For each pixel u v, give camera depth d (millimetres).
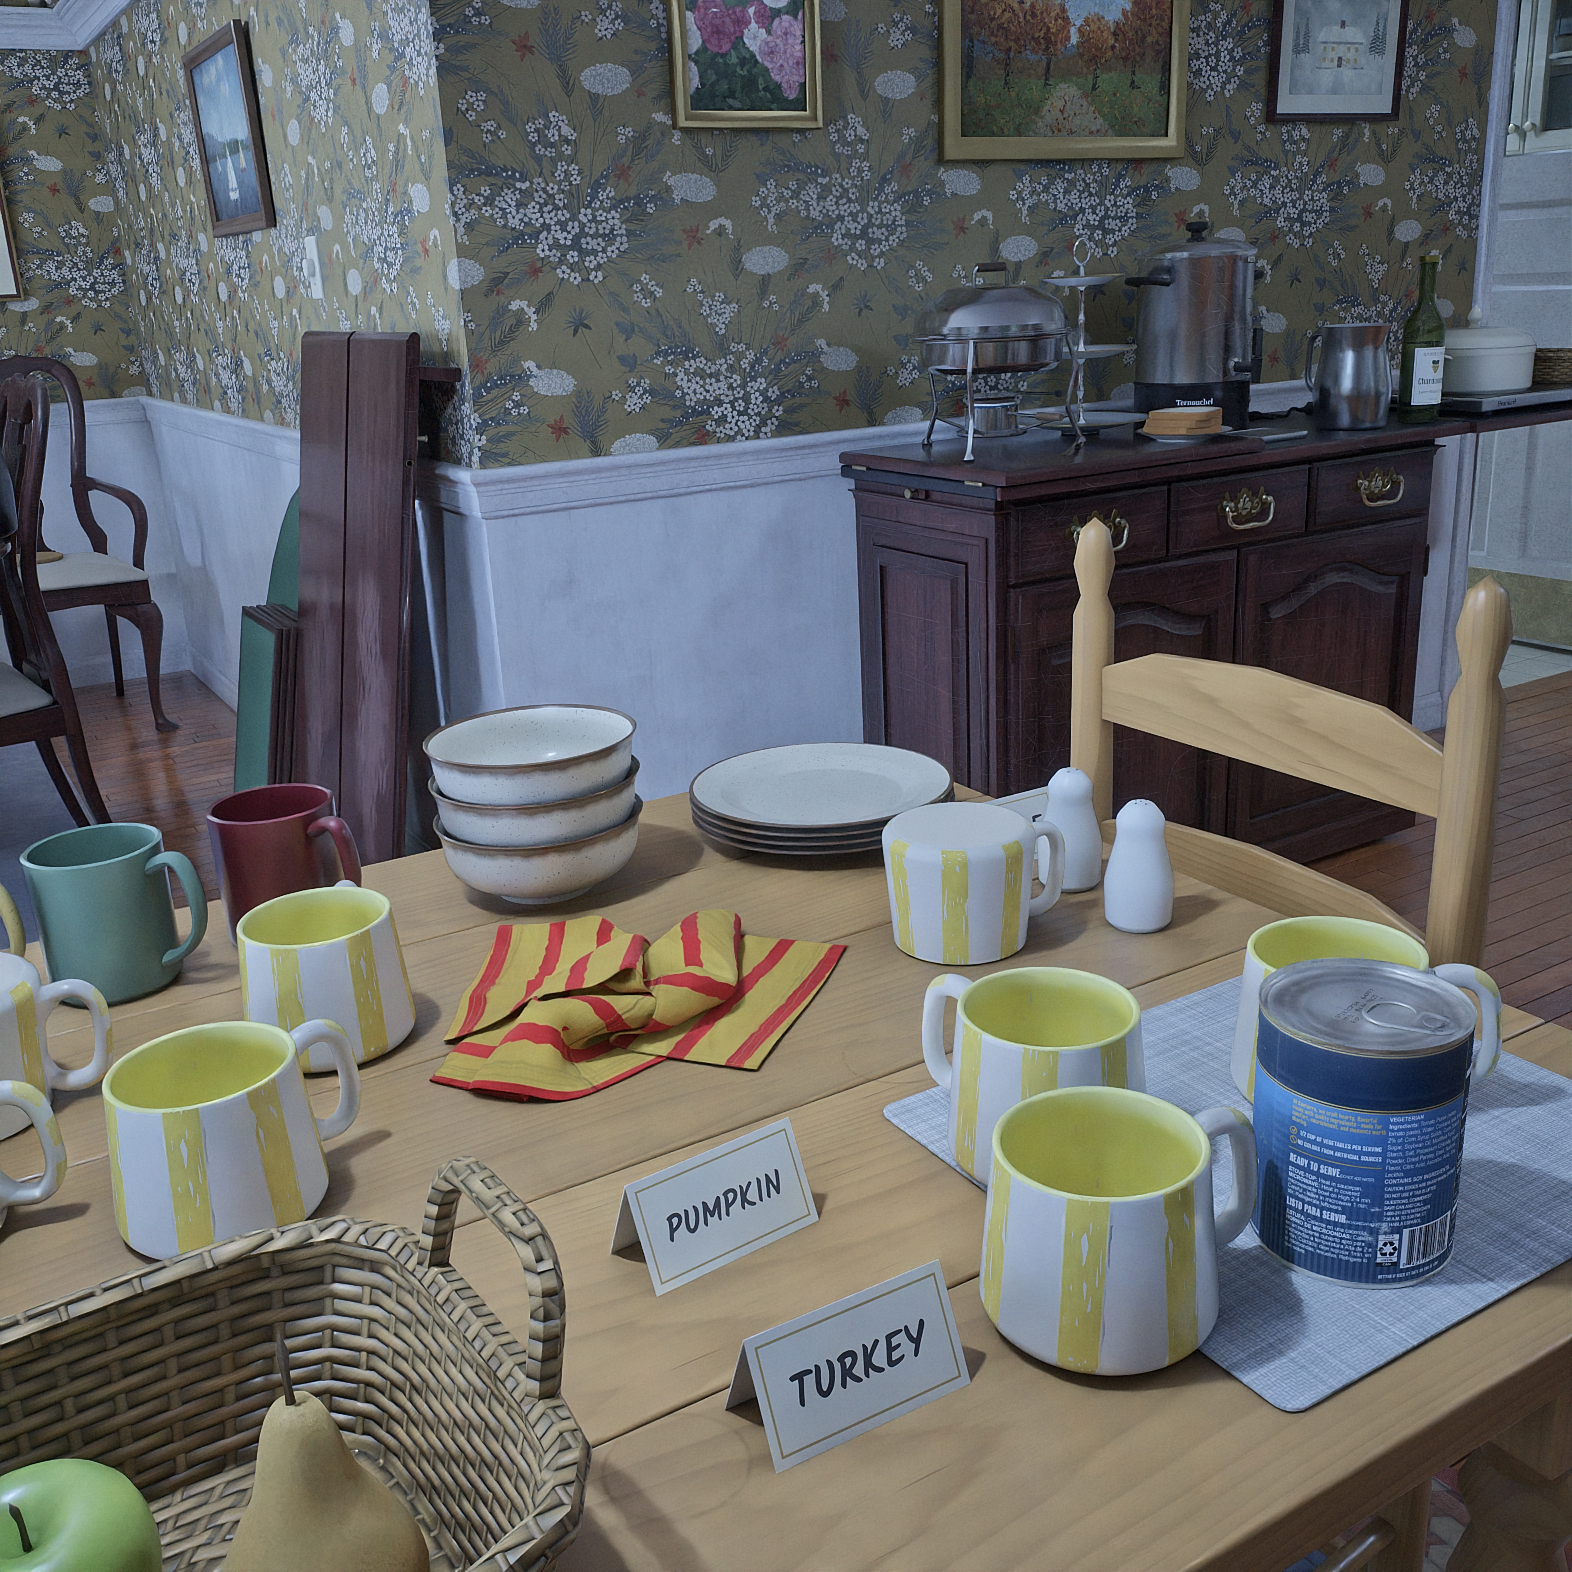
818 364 2731
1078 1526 542
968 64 2721
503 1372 505
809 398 2738
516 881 1068
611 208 2466
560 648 2607
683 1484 570
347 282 2856
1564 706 4016
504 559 2517
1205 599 2692
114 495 4438
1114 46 2871
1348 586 2881
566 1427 476
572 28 2365
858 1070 858
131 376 4885
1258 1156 678
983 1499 556
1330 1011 659
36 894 961
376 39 2466
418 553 2819
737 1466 577
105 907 961
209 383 4063
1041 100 2819
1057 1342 606
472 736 1154
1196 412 2583
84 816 3406
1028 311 2459
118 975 976
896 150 2707
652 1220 681
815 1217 724
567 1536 442
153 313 4531
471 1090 850
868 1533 544
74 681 5005
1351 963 699
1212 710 1099
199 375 4151
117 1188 717
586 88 2399
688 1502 561
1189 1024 885
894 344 2802
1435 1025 639
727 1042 891
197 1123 695
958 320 2468
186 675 5104
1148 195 3020
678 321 2573
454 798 1072
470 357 2408
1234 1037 812
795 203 2631
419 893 1142
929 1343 609
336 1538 469
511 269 2407
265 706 3139
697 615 2728
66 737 3007
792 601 2824
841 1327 593
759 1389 575
